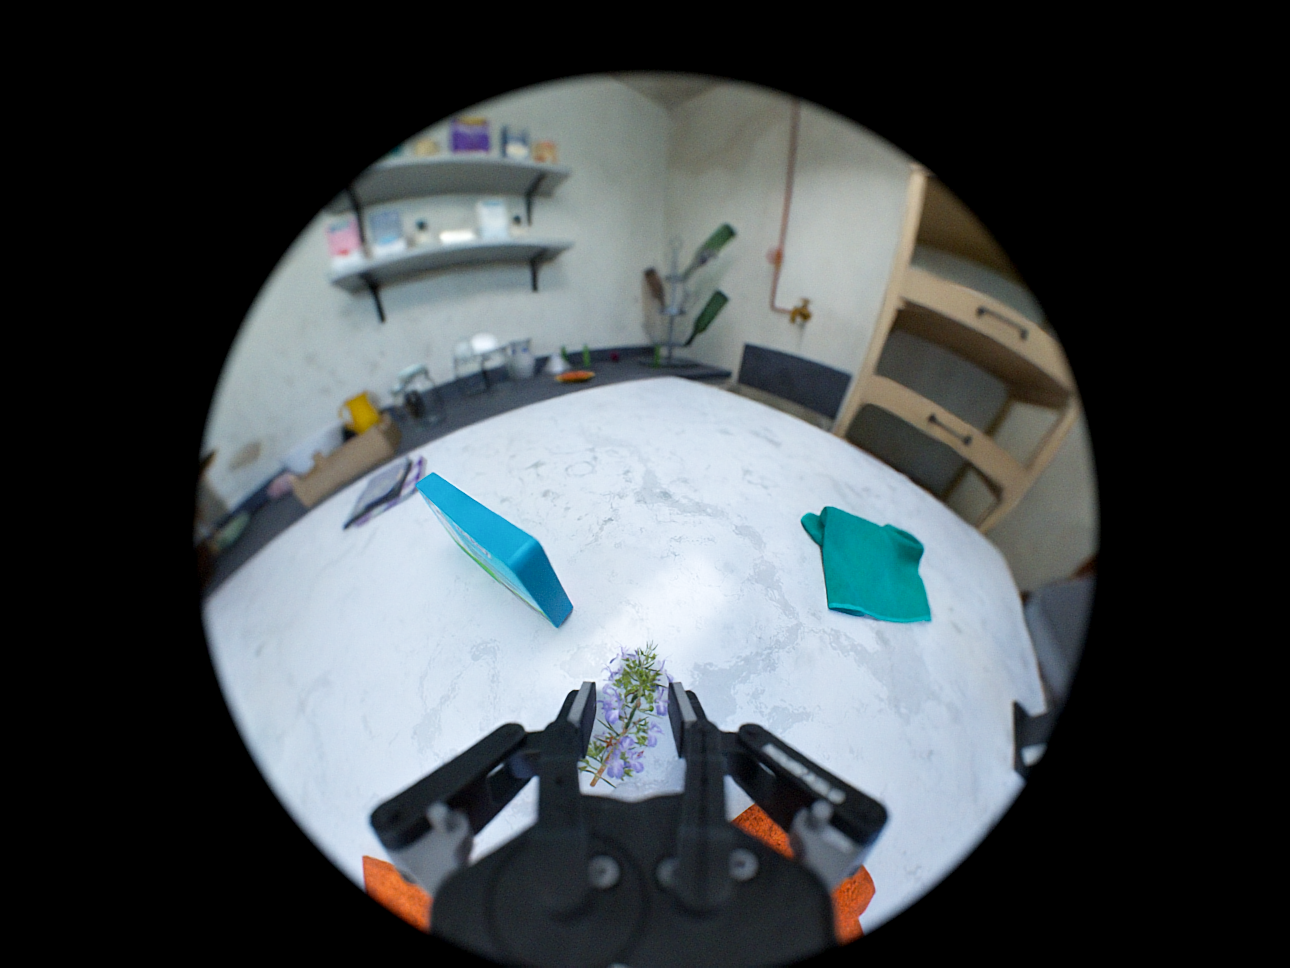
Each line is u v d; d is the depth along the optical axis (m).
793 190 0.323
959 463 0.450
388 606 0.136
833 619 0.150
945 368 0.364
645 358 1.105
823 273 0.496
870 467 0.353
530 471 0.278
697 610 0.159
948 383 0.378
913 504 0.276
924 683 0.100
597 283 0.824
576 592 0.166
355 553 0.169
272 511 0.231
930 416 0.315
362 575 0.152
